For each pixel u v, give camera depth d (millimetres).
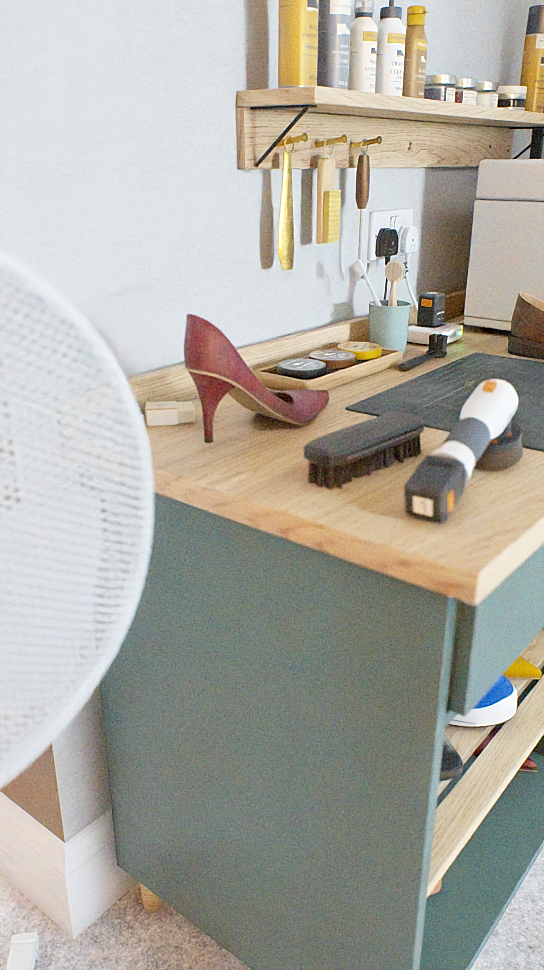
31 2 821
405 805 793
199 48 1011
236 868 1020
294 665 835
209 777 997
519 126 1675
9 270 488
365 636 759
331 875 901
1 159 837
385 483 821
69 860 1171
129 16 918
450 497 717
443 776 1009
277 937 1008
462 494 748
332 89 1029
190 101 1021
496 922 1126
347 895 893
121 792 1151
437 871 893
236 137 1101
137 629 1000
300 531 751
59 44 858
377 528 721
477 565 655
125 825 1173
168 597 939
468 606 698
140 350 1056
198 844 1061
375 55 1157
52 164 886
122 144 954
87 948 1198
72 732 1128
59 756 1119
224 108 1070
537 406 1070
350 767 827
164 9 955
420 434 969
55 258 918
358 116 1285
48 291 521
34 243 892
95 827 1208
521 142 1824
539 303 1367
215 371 887
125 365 1041
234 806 981
